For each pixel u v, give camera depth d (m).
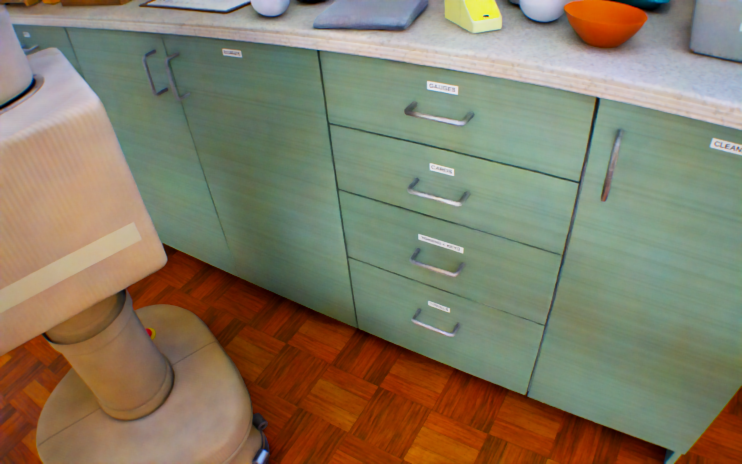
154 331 1.152
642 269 0.766
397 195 0.953
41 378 1.365
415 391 1.282
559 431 1.157
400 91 0.806
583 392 1.020
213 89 1.038
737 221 0.634
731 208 0.629
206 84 1.040
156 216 1.556
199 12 0.955
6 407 1.286
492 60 0.664
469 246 0.937
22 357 1.428
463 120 0.742
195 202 1.367
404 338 1.239
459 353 1.160
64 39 1.229
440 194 0.896
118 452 0.915
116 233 0.655
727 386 0.807
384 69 0.795
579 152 0.707
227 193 1.253
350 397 1.282
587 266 0.822
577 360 0.971
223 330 1.480
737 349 0.752
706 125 0.585
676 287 0.751
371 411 1.246
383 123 0.864
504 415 1.206
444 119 0.750
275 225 1.227
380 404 1.260
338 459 1.151
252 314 1.523
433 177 0.881
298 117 0.961
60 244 0.608
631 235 0.742
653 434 0.985
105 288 0.683
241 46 0.921
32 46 1.346
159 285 1.644
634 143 0.654
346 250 1.148
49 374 1.376
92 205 0.614
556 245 0.830
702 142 0.601
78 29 1.166
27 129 0.524
